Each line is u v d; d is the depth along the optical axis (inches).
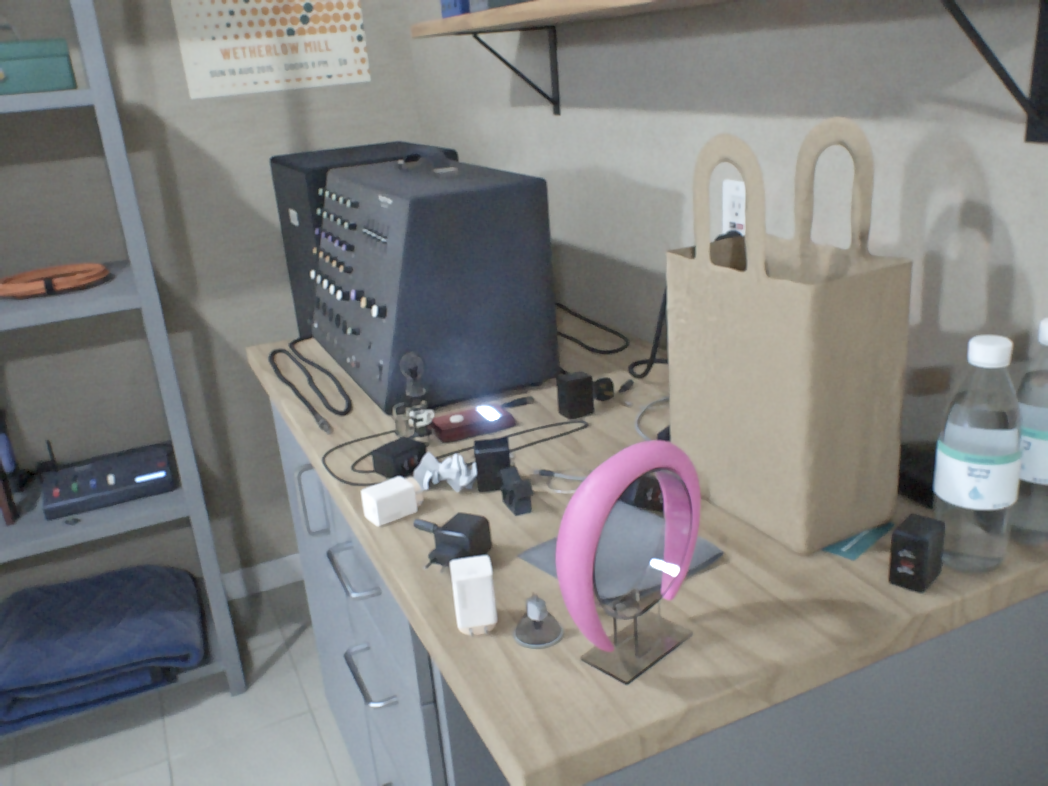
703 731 27.17
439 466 43.07
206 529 77.71
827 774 30.33
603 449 44.00
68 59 66.71
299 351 63.29
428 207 46.33
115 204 82.39
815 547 33.59
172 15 80.53
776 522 34.34
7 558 71.82
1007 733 34.24
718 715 27.24
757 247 31.62
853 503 34.01
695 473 28.43
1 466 75.78
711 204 50.83
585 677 28.23
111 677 78.04
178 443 74.60
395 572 34.91
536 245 49.47
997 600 31.48
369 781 62.35
